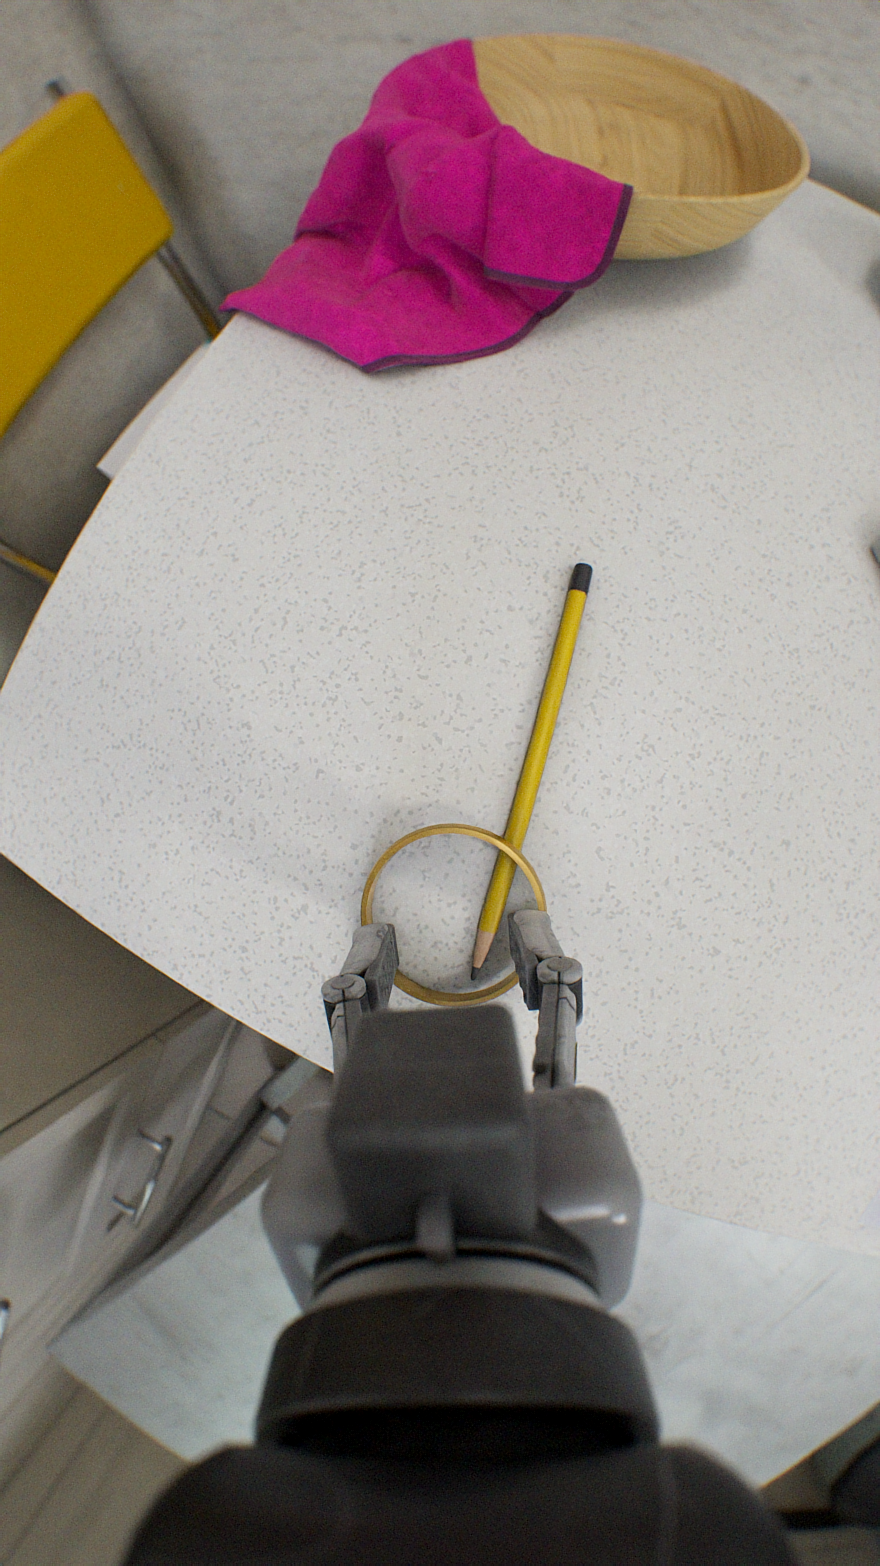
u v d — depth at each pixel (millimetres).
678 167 214
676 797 198
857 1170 176
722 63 188
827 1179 177
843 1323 241
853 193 232
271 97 317
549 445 215
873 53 131
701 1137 184
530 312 219
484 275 193
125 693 215
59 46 220
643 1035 190
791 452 209
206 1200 533
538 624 208
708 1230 262
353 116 328
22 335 313
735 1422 236
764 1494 692
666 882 195
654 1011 191
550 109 215
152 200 324
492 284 209
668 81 182
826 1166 177
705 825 197
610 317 222
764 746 198
